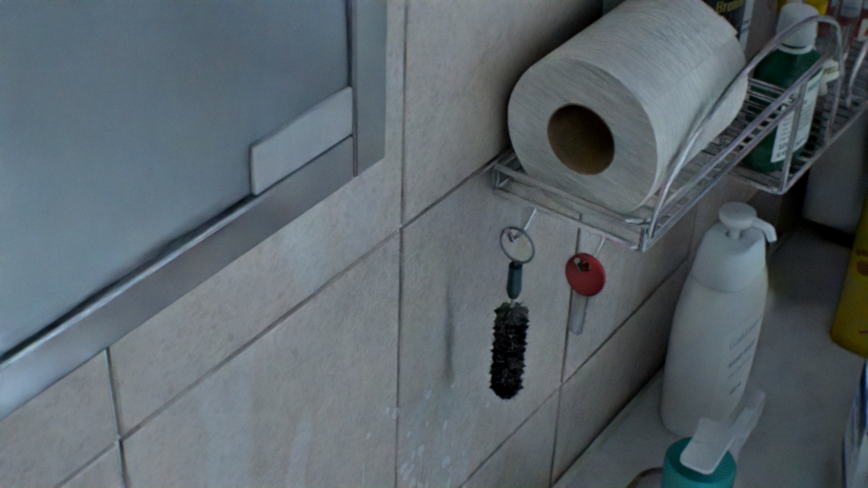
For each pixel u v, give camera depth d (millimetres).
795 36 886
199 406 628
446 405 850
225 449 659
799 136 932
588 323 998
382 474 810
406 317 763
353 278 699
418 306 770
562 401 1013
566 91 725
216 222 400
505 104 767
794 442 1106
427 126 704
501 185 781
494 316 859
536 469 1022
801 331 1221
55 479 562
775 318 1235
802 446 1102
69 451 563
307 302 673
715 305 1025
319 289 682
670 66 724
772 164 926
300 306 670
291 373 683
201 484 653
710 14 766
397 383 788
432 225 748
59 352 362
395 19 644
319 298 679
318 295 678
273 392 676
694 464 938
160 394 600
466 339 838
